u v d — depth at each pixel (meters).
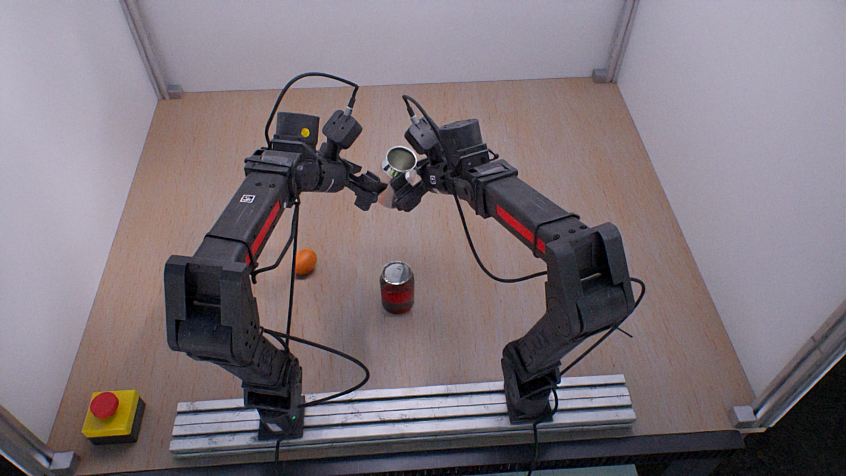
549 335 0.823
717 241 1.212
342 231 1.352
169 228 1.354
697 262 1.296
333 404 1.062
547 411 1.040
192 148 1.517
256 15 1.507
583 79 1.705
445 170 1.006
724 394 1.115
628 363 1.153
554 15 1.564
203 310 0.709
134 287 1.254
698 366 1.150
